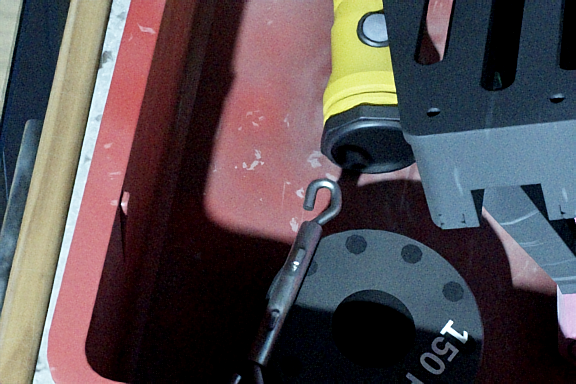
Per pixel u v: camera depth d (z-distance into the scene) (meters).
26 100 1.195
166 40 0.620
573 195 0.335
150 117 0.612
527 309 0.680
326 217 0.631
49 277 0.671
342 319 0.648
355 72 0.676
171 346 0.658
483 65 0.345
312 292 0.624
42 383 0.651
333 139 0.672
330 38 0.726
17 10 0.937
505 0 0.405
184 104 0.703
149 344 0.658
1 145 0.944
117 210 0.563
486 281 0.684
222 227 0.683
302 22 0.728
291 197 0.692
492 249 0.690
